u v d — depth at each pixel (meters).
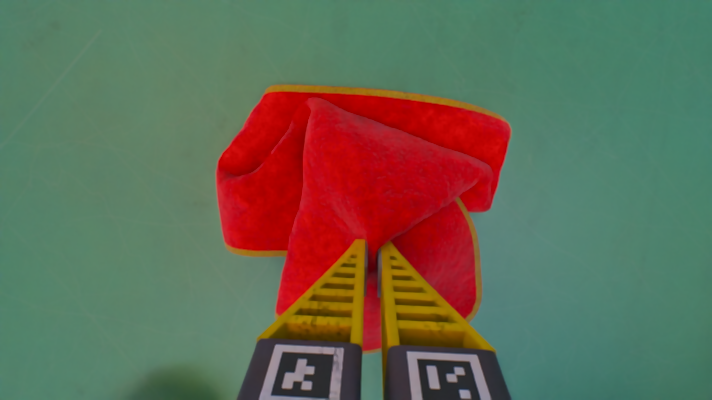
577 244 0.215
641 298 0.219
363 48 0.203
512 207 0.212
